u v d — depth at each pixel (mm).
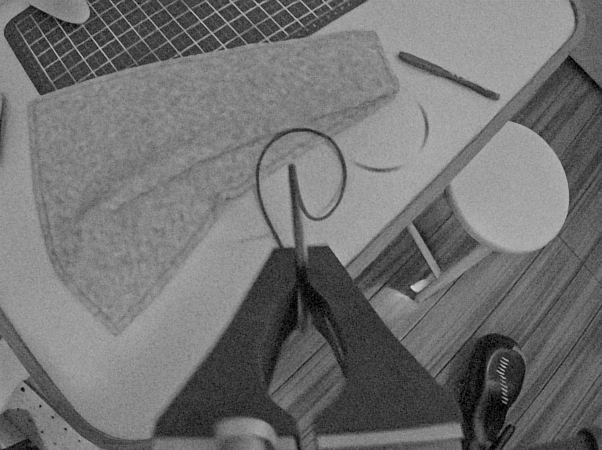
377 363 125
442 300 1219
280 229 473
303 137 495
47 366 417
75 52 501
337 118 504
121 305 435
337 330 142
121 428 410
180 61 504
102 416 411
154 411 417
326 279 155
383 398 116
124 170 458
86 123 476
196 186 466
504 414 1022
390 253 1239
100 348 427
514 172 839
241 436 100
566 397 1178
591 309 1250
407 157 505
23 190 458
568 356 1208
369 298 1204
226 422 102
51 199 455
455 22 560
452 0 570
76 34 508
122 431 409
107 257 446
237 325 141
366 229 480
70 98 482
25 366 407
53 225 448
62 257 438
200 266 456
